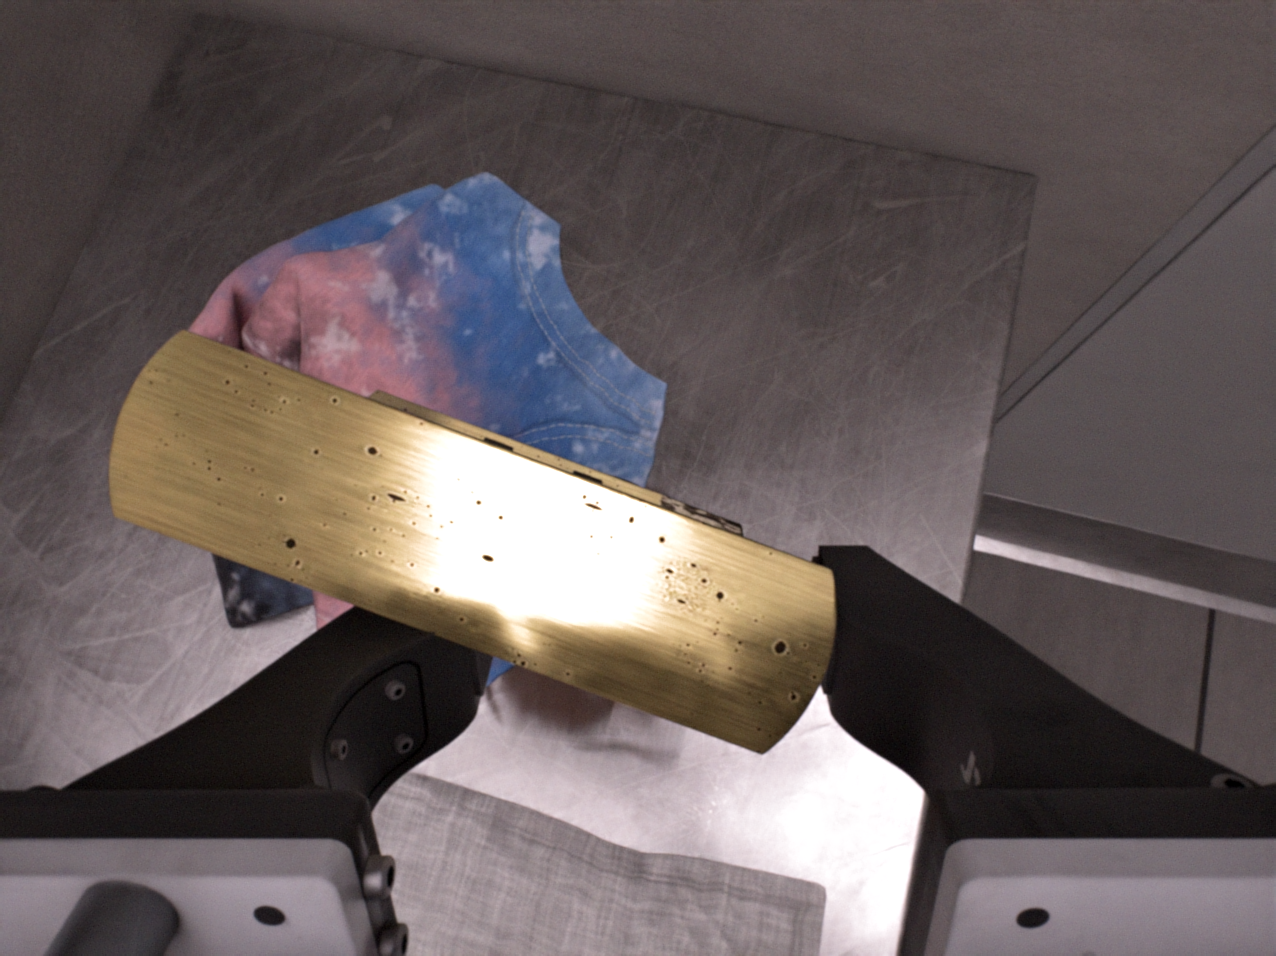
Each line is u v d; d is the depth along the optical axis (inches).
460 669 5.31
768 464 15.52
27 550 15.88
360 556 5.02
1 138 15.52
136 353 16.81
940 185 16.77
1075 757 3.96
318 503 5.02
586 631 5.03
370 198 17.41
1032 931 3.12
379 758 5.00
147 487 5.01
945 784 4.78
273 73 18.35
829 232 16.64
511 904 13.83
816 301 16.29
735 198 16.95
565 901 13.80
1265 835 3.11
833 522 15.18
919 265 16.36
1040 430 30.99
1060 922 3.09
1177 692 43.72
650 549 5.03
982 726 4.26
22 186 16.17
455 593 5.03
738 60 17.48
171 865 3.12
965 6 14.84
